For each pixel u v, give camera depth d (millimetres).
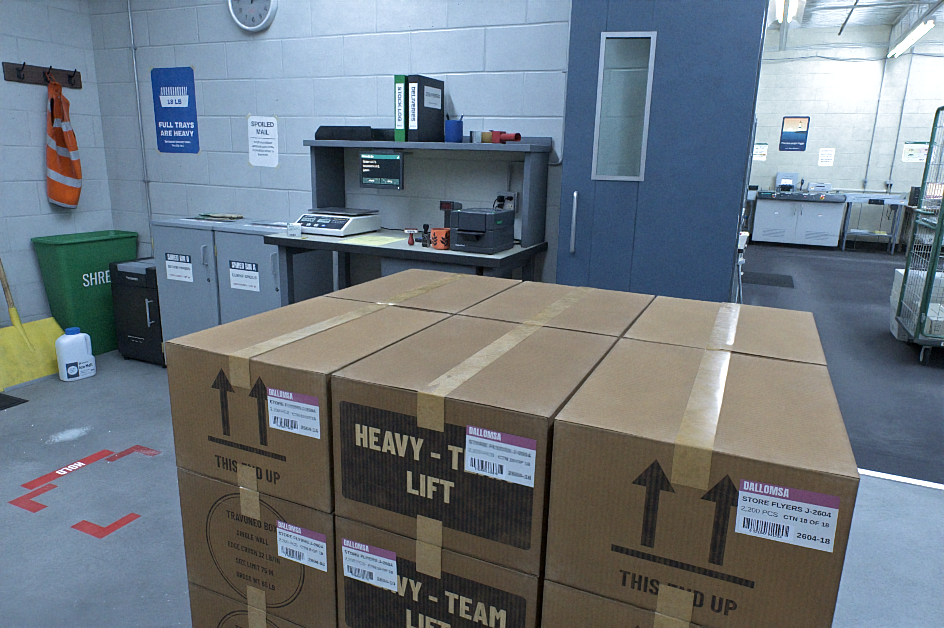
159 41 3804
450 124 2884
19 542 2145
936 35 9327
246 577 1280
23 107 3712
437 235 2681
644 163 2659
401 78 2885
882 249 10170
